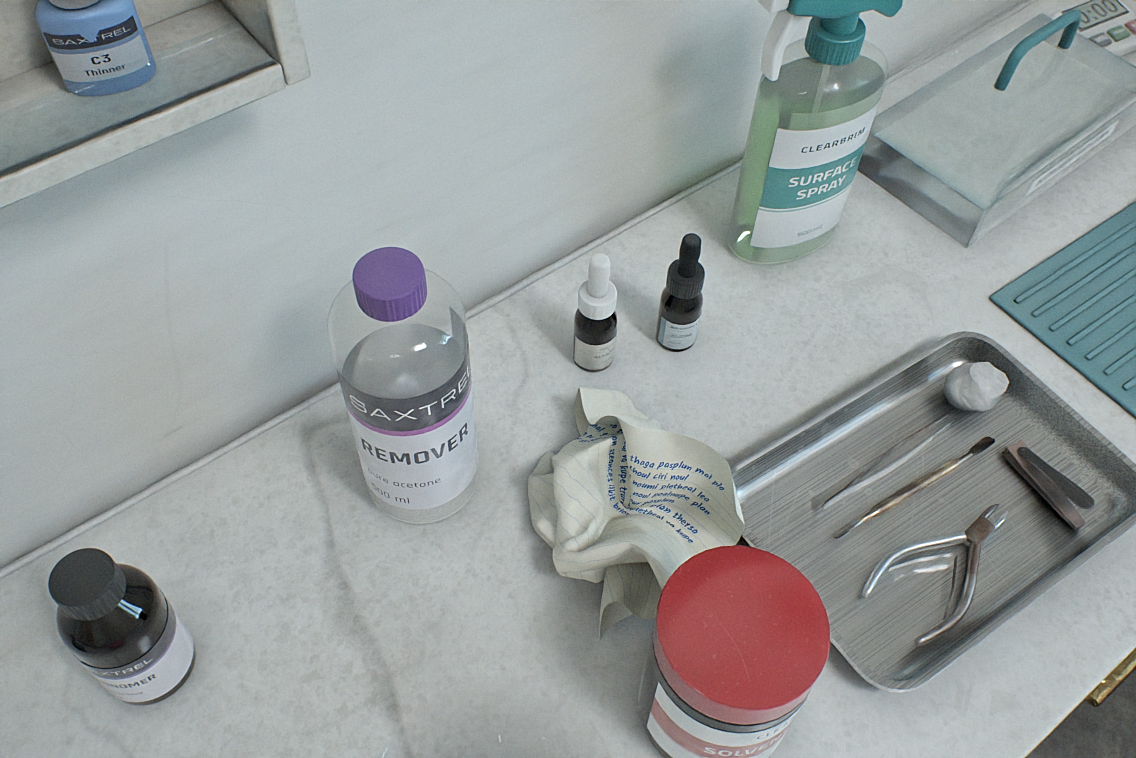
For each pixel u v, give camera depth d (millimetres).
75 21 378
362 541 607
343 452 643
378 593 588
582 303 637
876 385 656
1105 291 729
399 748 538
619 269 738
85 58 391
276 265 583
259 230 557
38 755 531
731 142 803
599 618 583
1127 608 594
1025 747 546
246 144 514
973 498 633
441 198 633
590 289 632
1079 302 725
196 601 583
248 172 527
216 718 545
